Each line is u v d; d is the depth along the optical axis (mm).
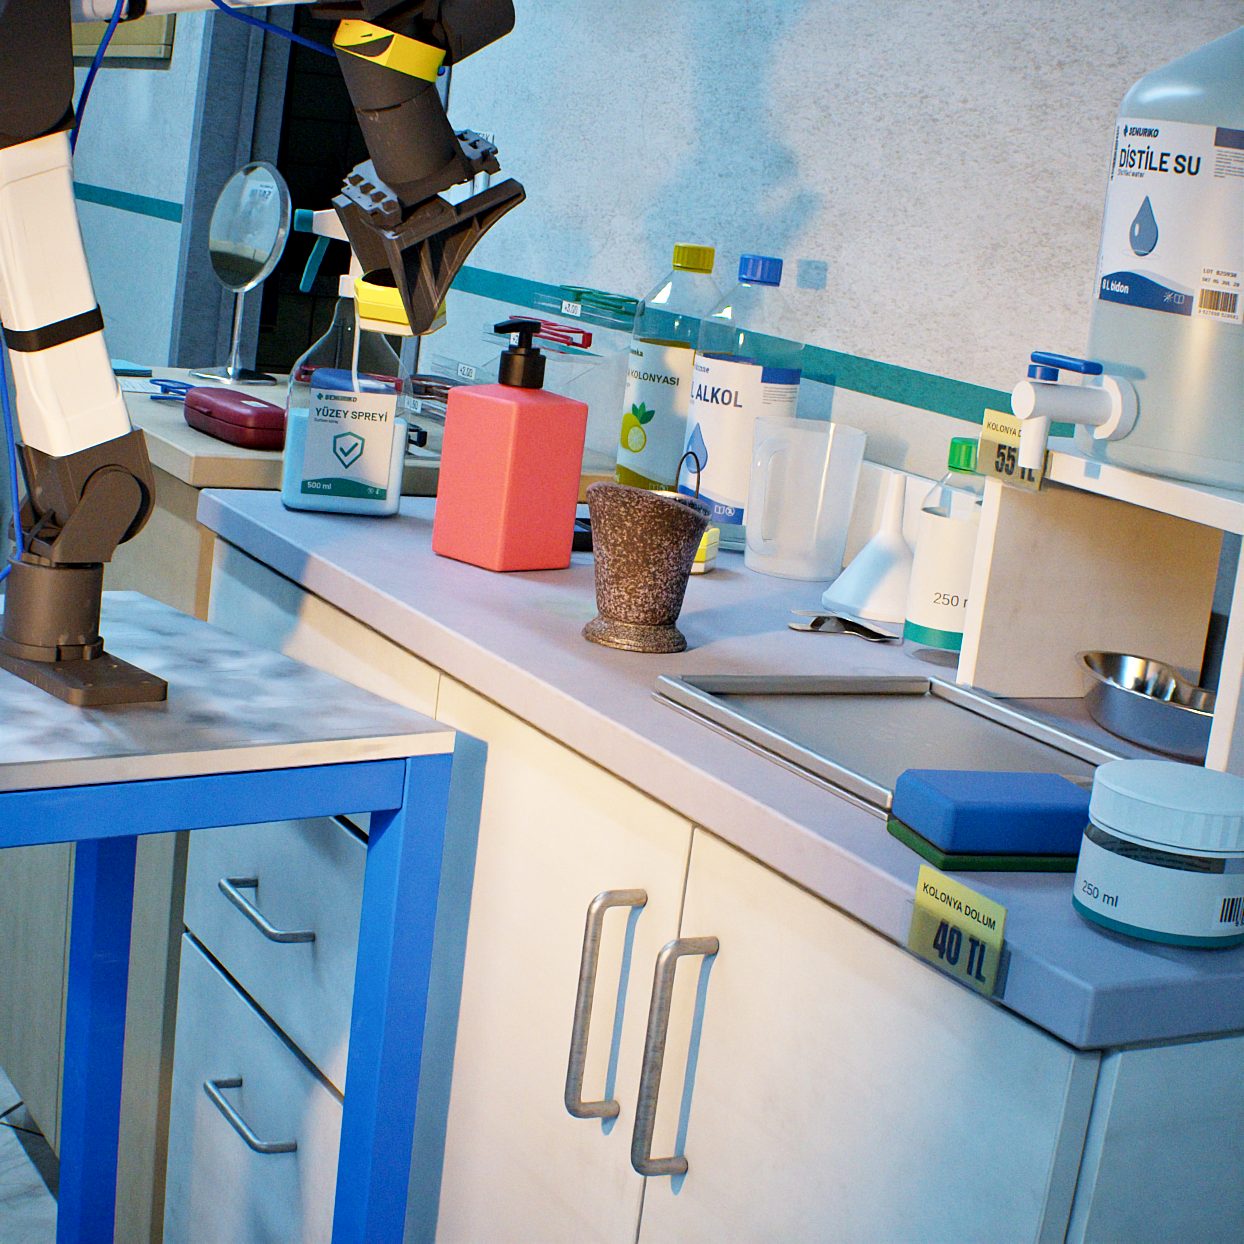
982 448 1488
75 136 1421
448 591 1663
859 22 2032
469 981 1529
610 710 1366
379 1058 1489
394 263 1563
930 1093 1090
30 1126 2752
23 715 1366
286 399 2516
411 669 1616
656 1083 1260
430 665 1593
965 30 1897
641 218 2369
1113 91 1735
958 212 1906
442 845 1483
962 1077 1069
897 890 1097
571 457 1781
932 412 1936
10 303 1416
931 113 1939
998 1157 1044
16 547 1472
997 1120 1045
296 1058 1803
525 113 2604
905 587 1769
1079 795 1156
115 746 1327
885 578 1768
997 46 1860
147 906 2182
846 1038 1152
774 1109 1208
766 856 1197
